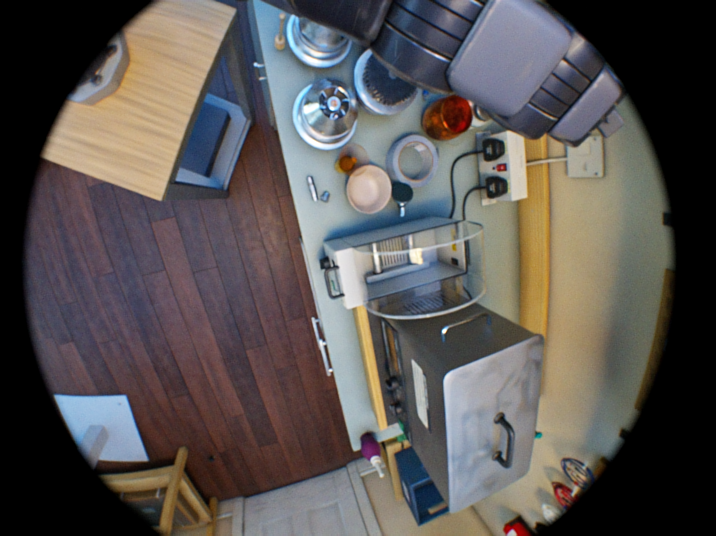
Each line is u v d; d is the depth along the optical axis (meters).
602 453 0.623
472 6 0.086
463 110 0.597
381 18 0.102
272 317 1.583
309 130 0.526
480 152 0.659
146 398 1.496
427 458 0.532
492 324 0.469
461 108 0.599
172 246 1.369
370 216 0.661
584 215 0.597
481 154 0.678
